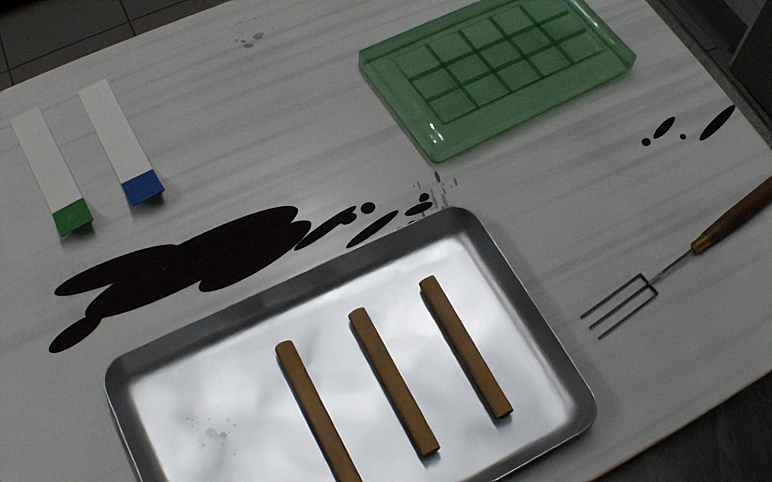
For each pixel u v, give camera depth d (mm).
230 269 536
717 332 521
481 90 609
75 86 607
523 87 612
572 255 546
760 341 518
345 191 566
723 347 516
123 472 472
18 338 510
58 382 497
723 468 507
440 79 613
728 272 542
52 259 537
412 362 507
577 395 491
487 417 491
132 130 585
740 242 553
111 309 521
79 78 611
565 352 490
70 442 479
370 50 626
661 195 570
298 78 612
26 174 569
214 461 475
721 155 588
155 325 517
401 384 486
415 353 509
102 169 571
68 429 483
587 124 597
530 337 513
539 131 593
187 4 1827
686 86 618
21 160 575
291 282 512
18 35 1785
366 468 475
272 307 518
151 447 477
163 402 491
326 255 542
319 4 648
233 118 593
